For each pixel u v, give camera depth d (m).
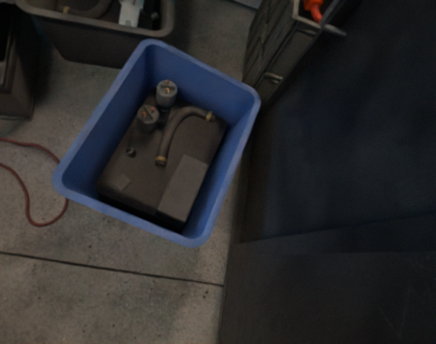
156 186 0.742
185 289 0.814
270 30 0.826
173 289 0.805
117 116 0.728
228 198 0.933
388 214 0.325
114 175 0.720
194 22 1.112
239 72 1.101
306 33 0.700
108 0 0.831
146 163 0.752
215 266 0.856
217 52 1.100
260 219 0.705
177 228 0.795
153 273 0.803
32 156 0.806
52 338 0.696
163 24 0.848
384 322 0.273
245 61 1.085
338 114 0.475
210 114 0.831
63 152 0.832
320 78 0.569
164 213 0.682
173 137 0.796
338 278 0.351
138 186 0.729
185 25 1.096
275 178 0.673
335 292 0.350
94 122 0.628
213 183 0.759
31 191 0.779
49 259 0.749
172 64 0.775
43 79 0.880
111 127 0.720
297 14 0.661
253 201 0.787
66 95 0.885
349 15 0.520
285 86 0.736
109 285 0.764
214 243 0.876
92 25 0.723
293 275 0.454
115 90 0.664
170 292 0.800
